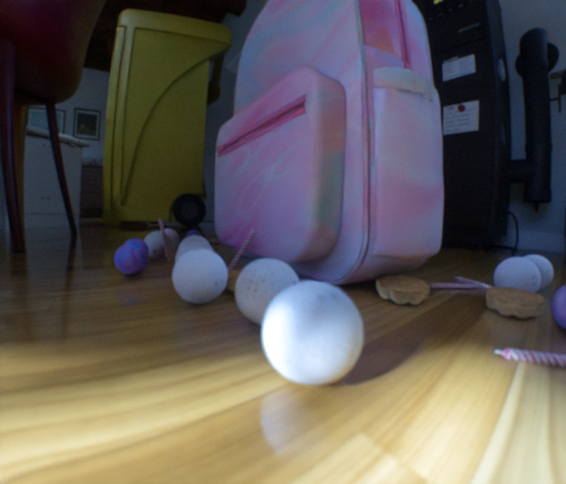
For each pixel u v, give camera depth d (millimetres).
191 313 164
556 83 628
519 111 748
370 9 199
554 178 678
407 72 194
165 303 179
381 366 108
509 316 161
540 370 91
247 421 75
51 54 403
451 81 640
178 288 168
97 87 3740
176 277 167
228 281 206
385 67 195
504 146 629
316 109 199
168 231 419
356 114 208
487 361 106
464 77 607
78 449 55
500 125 579
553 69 628
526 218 769
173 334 132
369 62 200
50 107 582
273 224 251
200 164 1420
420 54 240
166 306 173
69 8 394
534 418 64
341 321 83
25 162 880
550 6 611
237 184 317
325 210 216
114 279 235
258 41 336
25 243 457
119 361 102
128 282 228
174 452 61
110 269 276
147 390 86
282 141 236
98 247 451
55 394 75
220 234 381
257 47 339
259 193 271
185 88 1335
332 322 81
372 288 242
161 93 1281
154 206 1363
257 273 137
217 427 72
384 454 62
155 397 82
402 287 199
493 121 562
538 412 67
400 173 200
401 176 200
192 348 119
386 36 204
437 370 102
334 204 222
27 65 399
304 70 206
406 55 220
